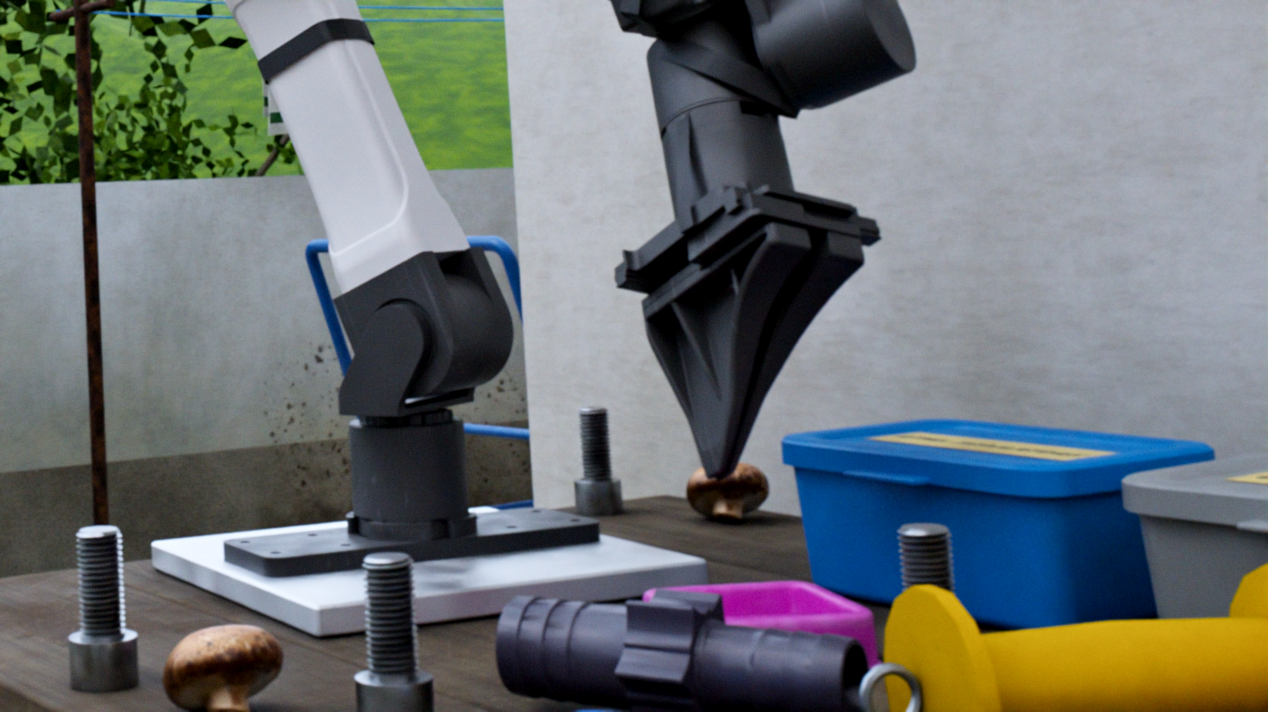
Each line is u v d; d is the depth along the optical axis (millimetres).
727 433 923
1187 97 1013
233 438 6070
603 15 1425
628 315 1398
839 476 987
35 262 5857
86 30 5633
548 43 1481
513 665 788
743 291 909
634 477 1391
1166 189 1023
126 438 5920
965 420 1057
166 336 6011
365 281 1082
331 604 955
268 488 6102
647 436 1379
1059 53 1081
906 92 1176
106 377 5914
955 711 647
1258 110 978
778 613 919
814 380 1240
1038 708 652
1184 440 944
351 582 1007
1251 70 982
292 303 6207
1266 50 975
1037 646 663
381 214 1084
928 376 1160
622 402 1403
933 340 1157
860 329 1207
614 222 1412
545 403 1481
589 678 769
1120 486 891
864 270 1204
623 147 1404
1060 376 1079
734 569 1081
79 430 5859
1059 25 1081
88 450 5864
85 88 5613
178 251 6059
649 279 965
